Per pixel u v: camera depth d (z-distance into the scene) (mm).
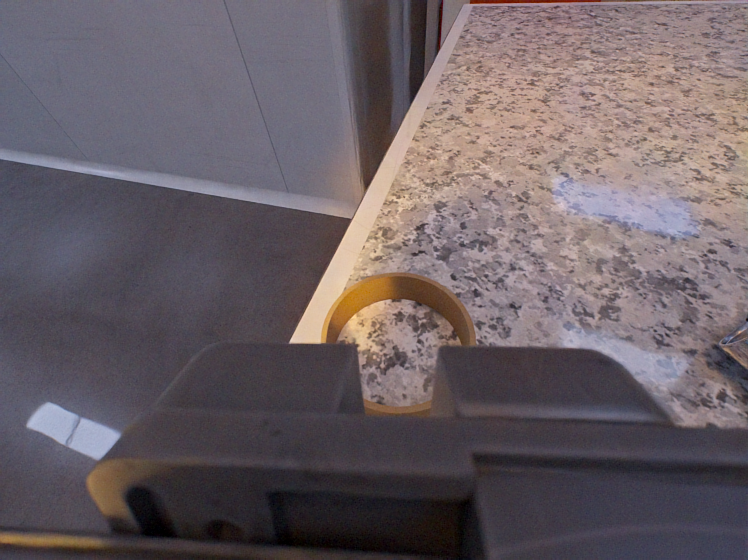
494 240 248
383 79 1291
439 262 240
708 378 175
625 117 337
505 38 500
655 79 381
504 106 372
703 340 188
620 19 508
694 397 170
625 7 539
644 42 447
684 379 176
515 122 349
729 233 233
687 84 368
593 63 421
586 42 464
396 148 339
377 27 1131
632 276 218
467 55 472
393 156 331
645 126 324
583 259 230
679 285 211
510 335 200
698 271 216
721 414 164
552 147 316
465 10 604
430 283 198
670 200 259
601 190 272
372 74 1172
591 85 385
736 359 165
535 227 253
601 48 447
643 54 425
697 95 352
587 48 451
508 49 473
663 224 244
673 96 354
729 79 367
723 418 163
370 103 1209
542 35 494
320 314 222
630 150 302
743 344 159
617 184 275
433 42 1514
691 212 249
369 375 192
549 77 407
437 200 282
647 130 320
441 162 316
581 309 206
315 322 218
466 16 582
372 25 1087
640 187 271
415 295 215
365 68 1102
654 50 429
